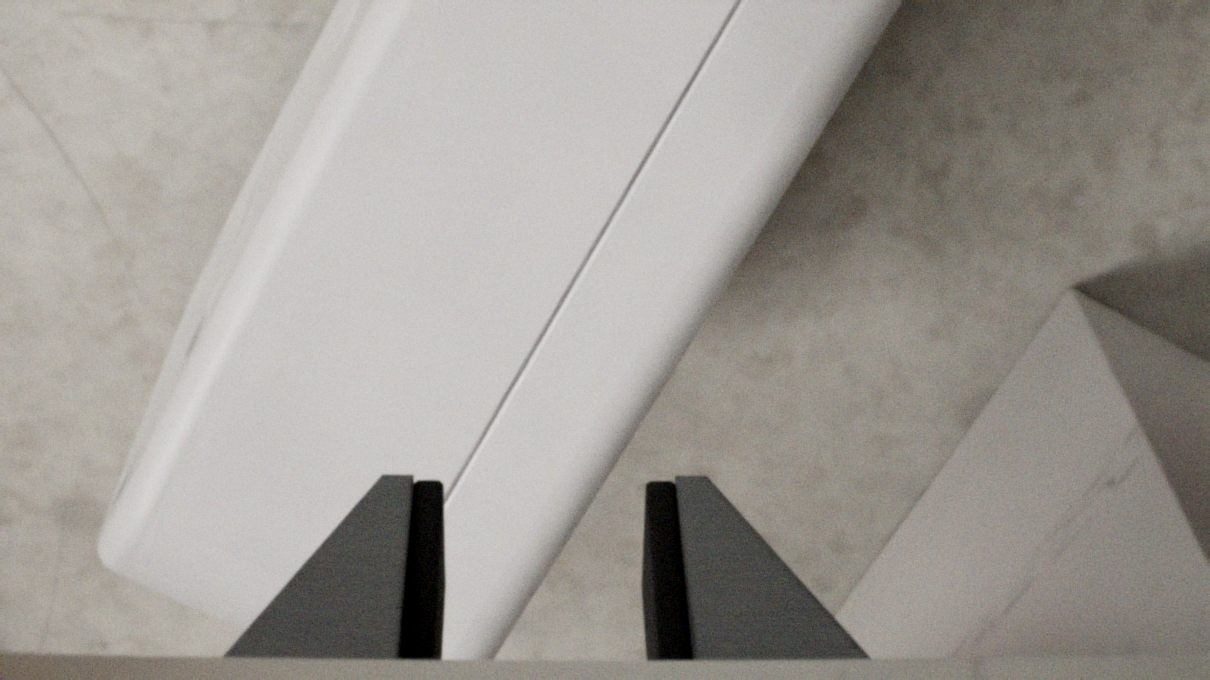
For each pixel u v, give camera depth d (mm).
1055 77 266
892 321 281
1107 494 242
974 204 273
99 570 296
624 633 301
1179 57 265
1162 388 260
